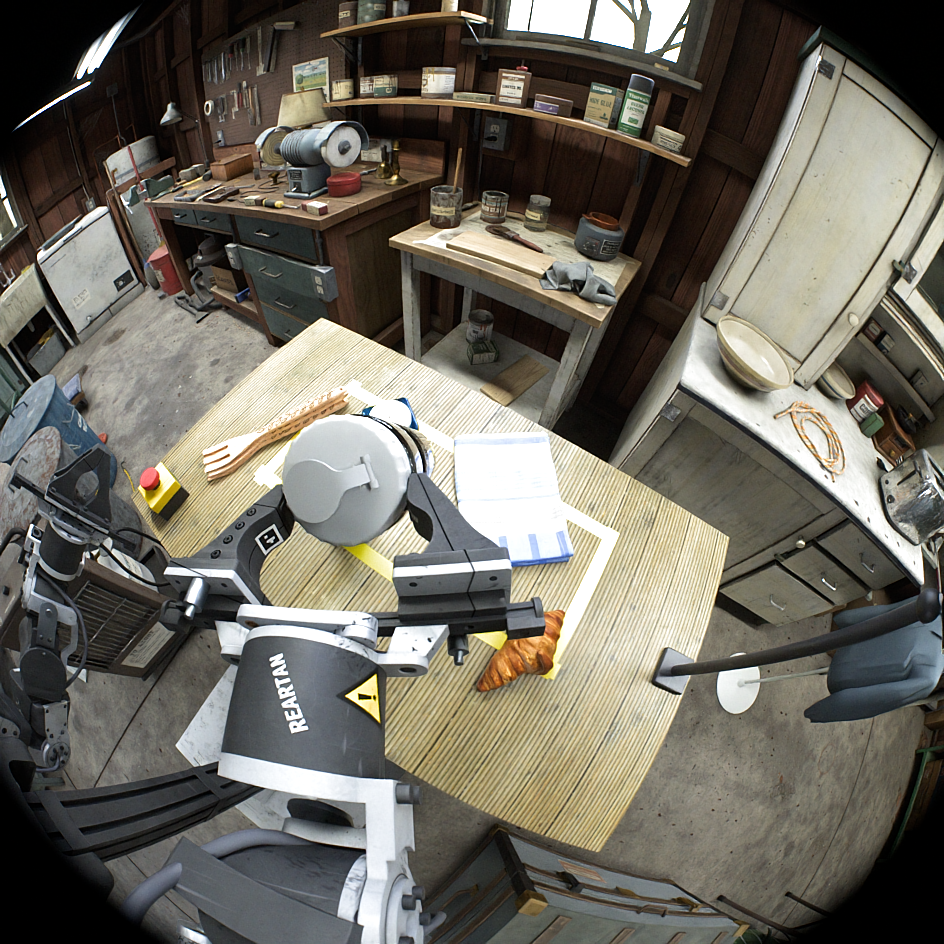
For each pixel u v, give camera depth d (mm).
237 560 130
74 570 219
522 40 588
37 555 179
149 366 1668
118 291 1872
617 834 793
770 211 510
